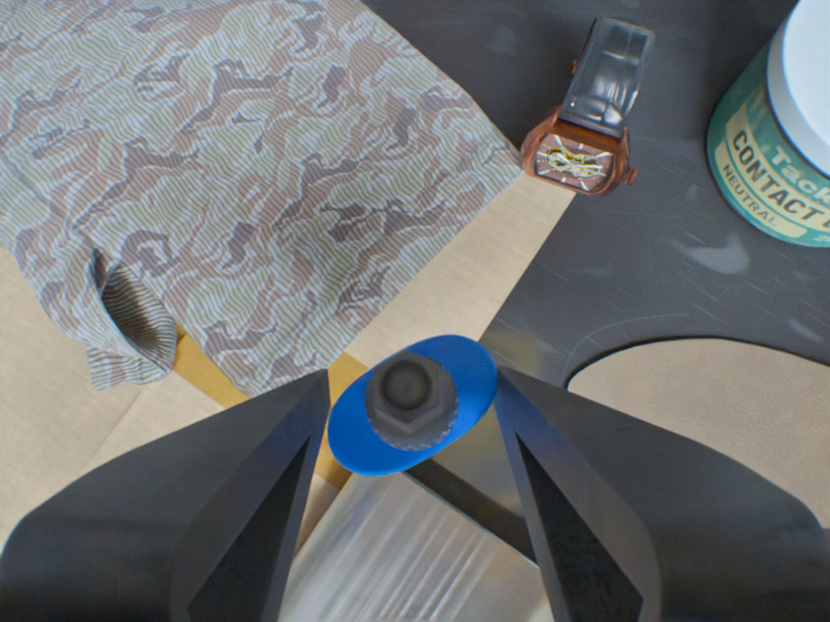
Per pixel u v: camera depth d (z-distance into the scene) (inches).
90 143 10.58
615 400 10.58
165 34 11.21
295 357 10.62
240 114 11.64
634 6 12.40
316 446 5.30
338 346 10.62
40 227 10.33
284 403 4.60
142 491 3.14
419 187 11.22
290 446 4.49
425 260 11.02
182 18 11.37
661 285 11.16
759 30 12.26
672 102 11.94
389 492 9.53
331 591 9.24
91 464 10.46
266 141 11.54
